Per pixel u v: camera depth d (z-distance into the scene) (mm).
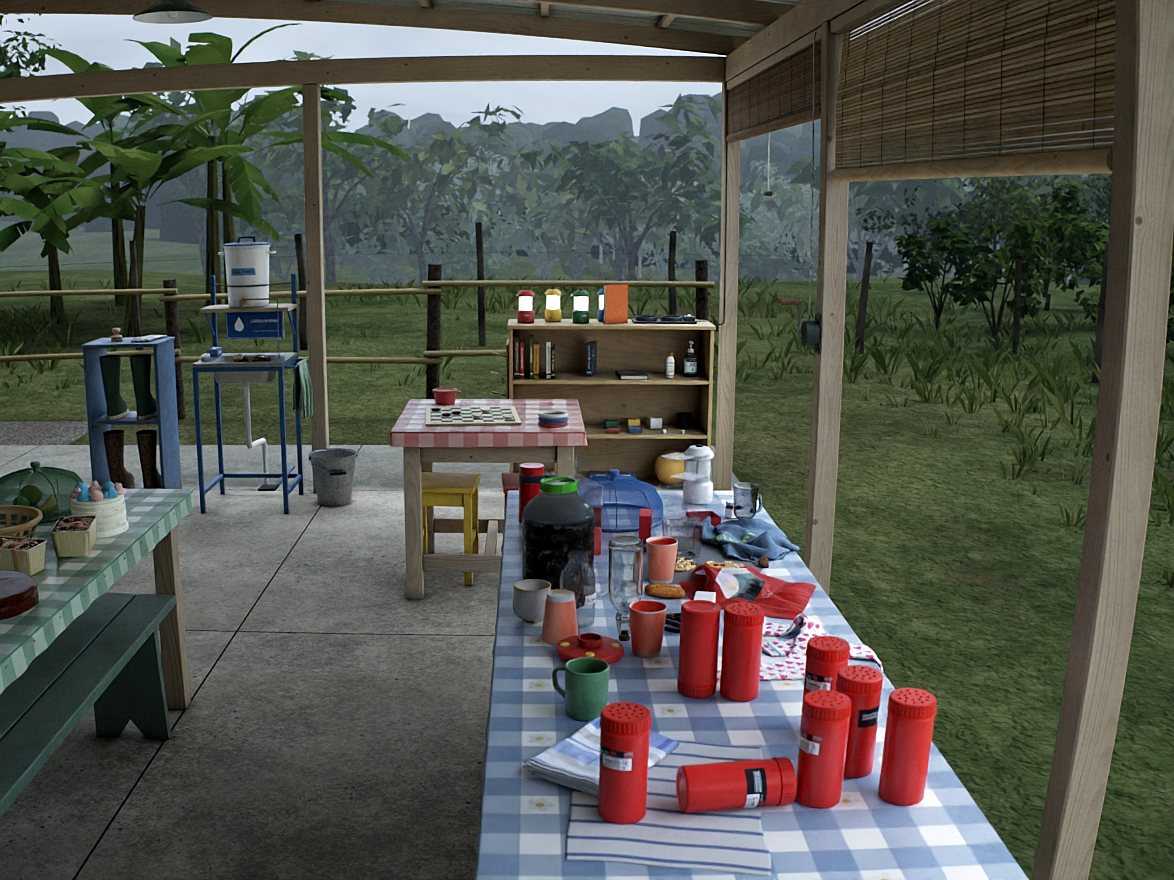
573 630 2507
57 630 2709
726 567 2986
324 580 5317
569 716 2145
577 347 6633
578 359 6647
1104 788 2156
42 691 2995
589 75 6321
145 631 3457
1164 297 1945
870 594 5116
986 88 2639
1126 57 1894
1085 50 2107
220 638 4599
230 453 8019
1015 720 3789
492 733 2086
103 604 3677
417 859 3015
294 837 3120
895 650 4380
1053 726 3724
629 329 6598
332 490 6569
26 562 2941
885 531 6096
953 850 1640
